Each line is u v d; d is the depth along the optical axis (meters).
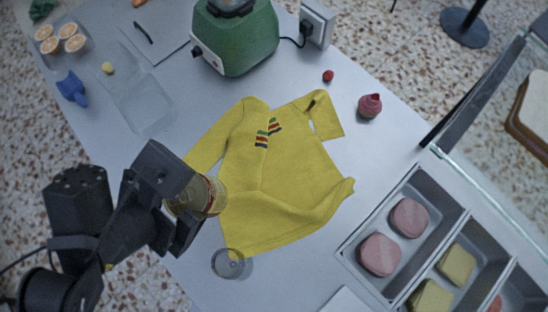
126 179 0.422
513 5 2.241
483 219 0.686
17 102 1.908
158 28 0.920
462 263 0.713
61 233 0.287
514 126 0.318
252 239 0.681
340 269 0.654
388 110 0.805
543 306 0.599
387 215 0.790
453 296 0.657
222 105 0.816
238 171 0.740
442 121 0.643
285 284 0.645
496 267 0.671
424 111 1.822
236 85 0.840
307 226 0.688
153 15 0.944
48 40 0.885
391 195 0.713
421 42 2.038
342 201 0.708
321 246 0.675
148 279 1.472
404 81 1.908
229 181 0.733
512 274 0.677
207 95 0.829
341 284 0.642
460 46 2.030
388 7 2.170
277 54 0.880
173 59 0.880
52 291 0.244
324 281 0.645
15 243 1.525
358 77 0.846
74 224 0.280
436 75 1.928
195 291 0.640
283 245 0.675
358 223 0.693
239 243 0.677
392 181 0.730
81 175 0.308
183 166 0.361
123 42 0.914
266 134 0.755
